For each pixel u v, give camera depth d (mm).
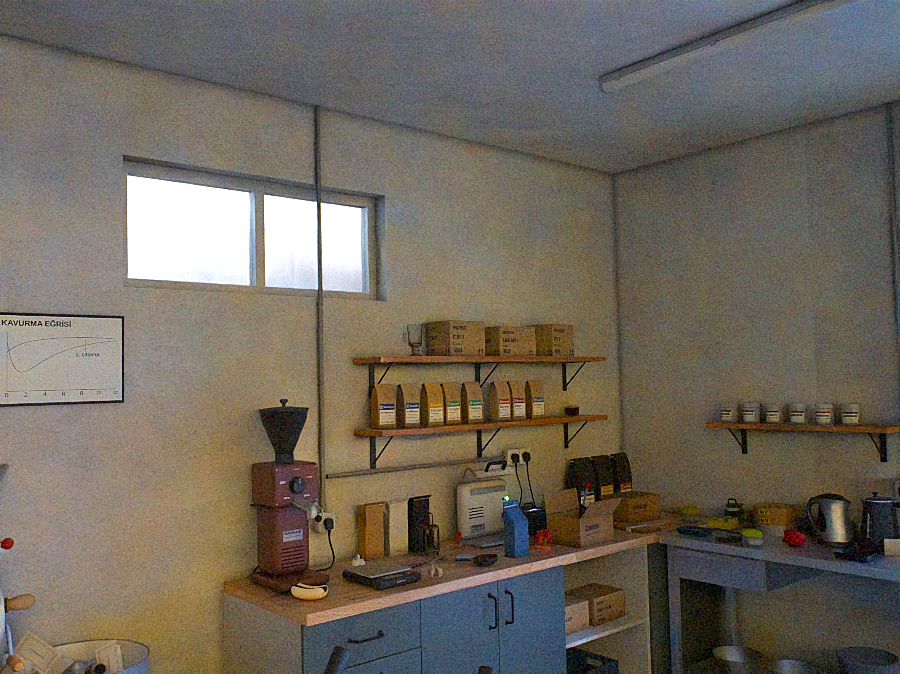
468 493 3897
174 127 3231
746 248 4325
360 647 2930
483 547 3785
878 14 2843
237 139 3403
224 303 3327
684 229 4615
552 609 3574
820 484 4005
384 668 2992
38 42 2914
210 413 3263
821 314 4015
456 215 4163
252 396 3384
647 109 3801
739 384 4342
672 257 4673
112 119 3077
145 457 3089
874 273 3829
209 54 3054
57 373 2892
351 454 3680
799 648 4071
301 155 3597
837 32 2986
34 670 2683
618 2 2706
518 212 4455
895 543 3438
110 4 2638
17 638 2779
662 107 3777
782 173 4180
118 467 3023
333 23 2815
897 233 3754
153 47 2979
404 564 3494
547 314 4559
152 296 3139
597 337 4826
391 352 3854
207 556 3223
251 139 3445
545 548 3740
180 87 3256
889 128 3767
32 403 2835
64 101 2970
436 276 4056
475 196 4255
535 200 4547
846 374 3919
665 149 4481
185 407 3199
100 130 3047
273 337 3461
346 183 3742
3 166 2829
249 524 3345
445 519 4010
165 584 3111
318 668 2817
